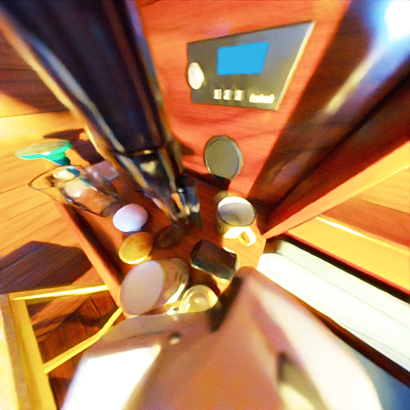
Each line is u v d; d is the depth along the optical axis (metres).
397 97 0.095
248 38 0.123
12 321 0.223
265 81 0.139
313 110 0.137
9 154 0.327
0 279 0.427
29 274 0.491
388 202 0.238
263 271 0.468
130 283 0.117
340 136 0.140
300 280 0.259
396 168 0.078
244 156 0.235
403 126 0.076
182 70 0.188
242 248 0.238
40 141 0.359
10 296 0.252
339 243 0.180
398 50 0.090
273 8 0.107
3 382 0.170
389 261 0.154
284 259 0.231
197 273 0.208
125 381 0.062
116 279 0.182
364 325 0.241
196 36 0.150
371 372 0.375
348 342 0.478
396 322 0.167
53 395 0.572
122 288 0.112
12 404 0.159
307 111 0.141
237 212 0.269
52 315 0.666
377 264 0.167
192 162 0.354
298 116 0.148
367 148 0.096
